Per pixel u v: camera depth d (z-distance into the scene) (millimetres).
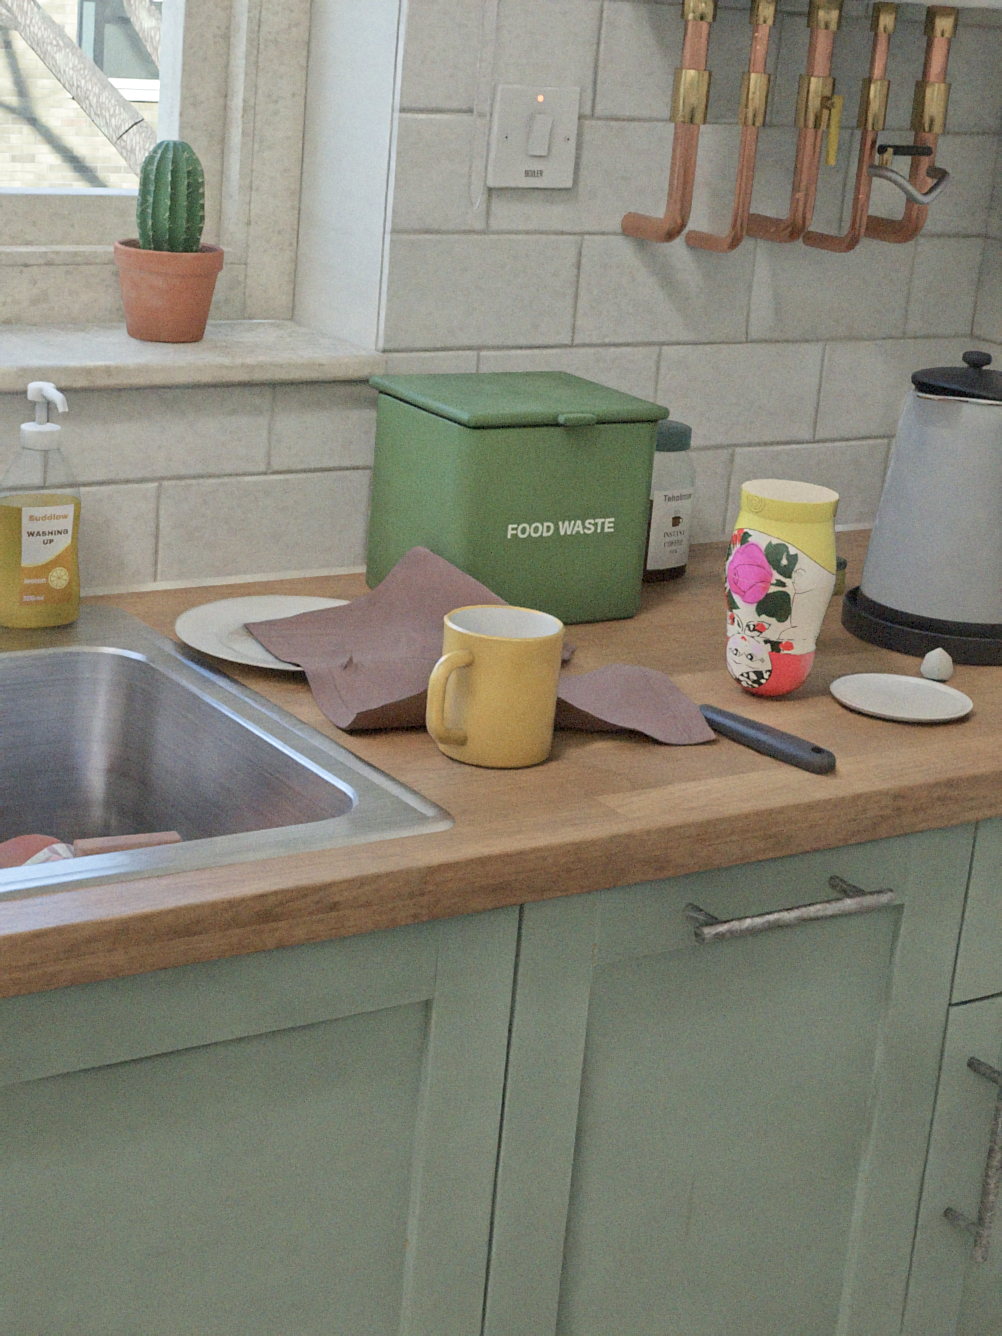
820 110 2119
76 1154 1397
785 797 1614
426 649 1810
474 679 1602
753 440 2296
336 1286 1538
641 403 1966
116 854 1413
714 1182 1709
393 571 1925
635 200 2138
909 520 1967
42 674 1787
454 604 1879
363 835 1472
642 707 1748
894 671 1925
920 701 1830
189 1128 1437
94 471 1918
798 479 2342
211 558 2001
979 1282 1916
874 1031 1758
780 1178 1747
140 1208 1434
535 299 2108
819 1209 1781
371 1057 1500
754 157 2102
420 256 2030
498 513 1901
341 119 2051
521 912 1528
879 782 1660
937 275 2367
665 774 1639
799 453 2333
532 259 2094
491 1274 1601
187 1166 1444
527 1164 1590
